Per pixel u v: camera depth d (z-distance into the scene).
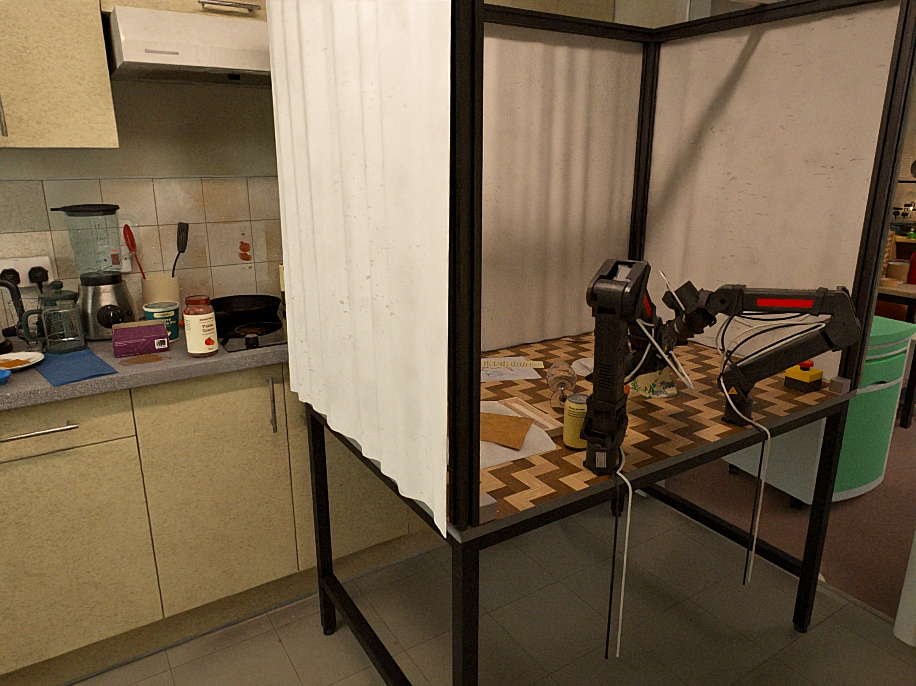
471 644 1.191
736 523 2.578
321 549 1.887
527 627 2.009
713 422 1.554
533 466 1.334
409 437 1.178
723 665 1.858
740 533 2.126
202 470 1.795
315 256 1.442
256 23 1.729
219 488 1.834
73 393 1.539
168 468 1.742
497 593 2.166
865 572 2.272
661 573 2.269
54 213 1.956
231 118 2.171
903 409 3.469
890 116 1.582
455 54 0.915
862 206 1.707
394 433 1.244
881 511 2.665
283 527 1.974
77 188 1.974
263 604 2.072
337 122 1.270
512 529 1.179
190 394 1.729
